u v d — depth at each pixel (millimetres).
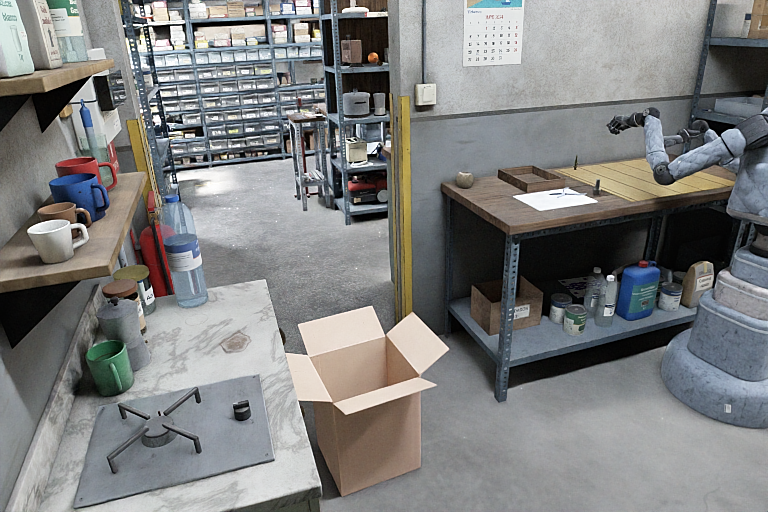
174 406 966
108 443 930
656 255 3150
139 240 2029
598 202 2141
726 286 2124
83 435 960
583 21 2395
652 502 1799
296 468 874
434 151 2417
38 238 766
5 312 817
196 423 974
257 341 1240
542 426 2176
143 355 1155
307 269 3694
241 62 6226
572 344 2343
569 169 2617
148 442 918
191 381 1105
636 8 2454
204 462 883
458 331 2881
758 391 2057
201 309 1393
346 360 2032
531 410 2270
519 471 1961
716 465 1933
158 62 5931
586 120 2612
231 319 1339
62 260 796
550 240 2839
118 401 1049
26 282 754
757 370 2074
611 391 2361
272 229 4460
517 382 2452
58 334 1068
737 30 2692
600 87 2563
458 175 2369
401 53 2192
